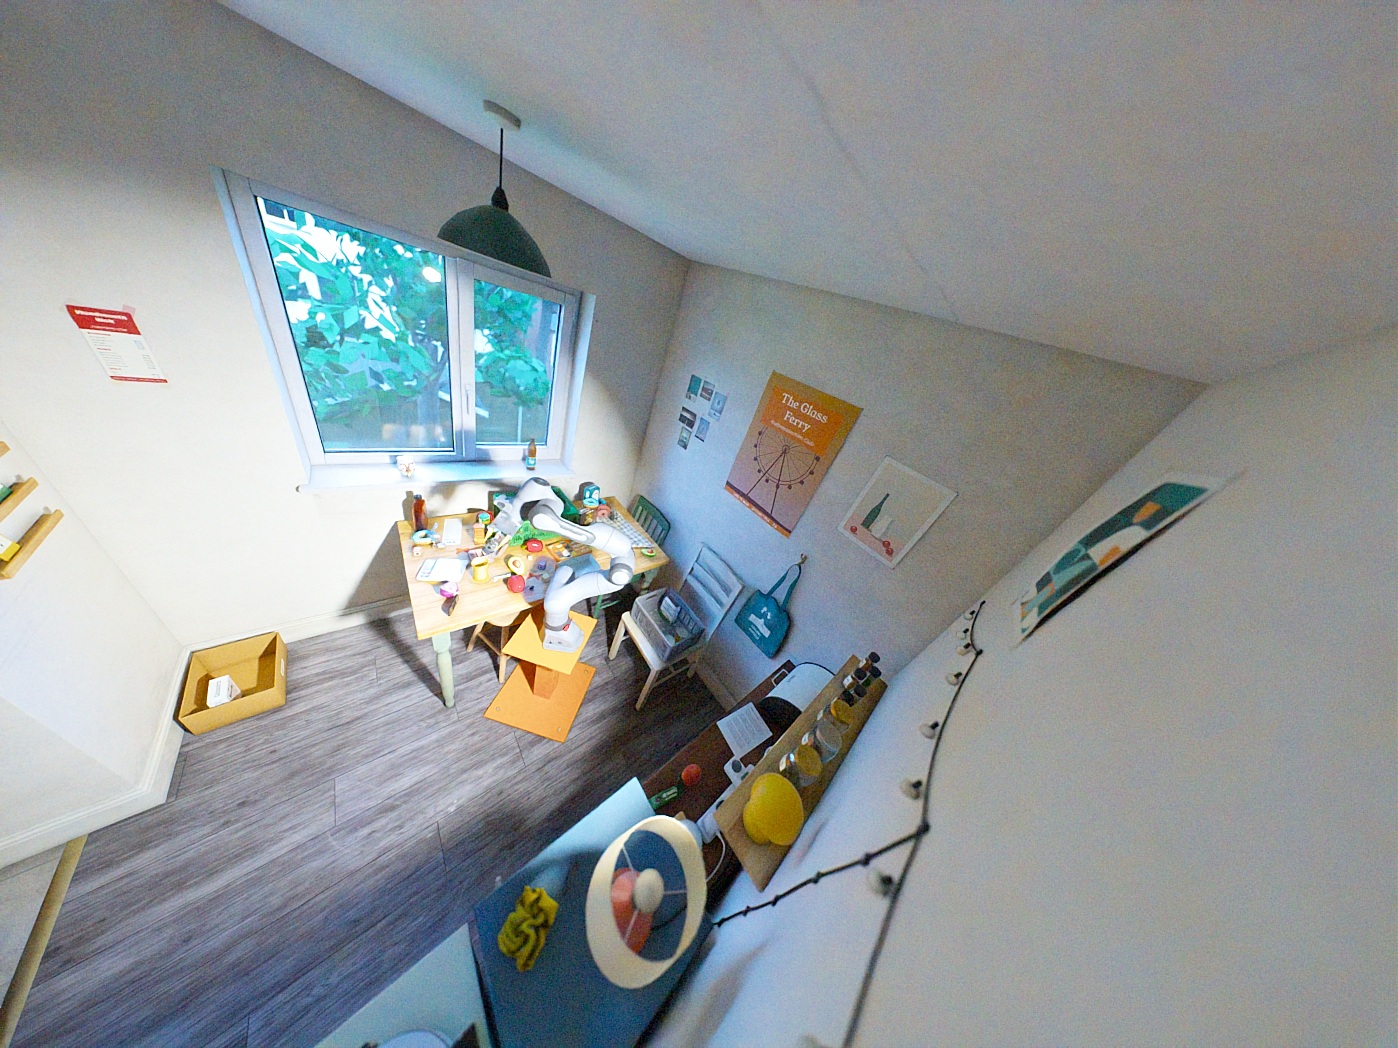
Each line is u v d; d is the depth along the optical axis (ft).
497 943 1.952
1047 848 0.843
